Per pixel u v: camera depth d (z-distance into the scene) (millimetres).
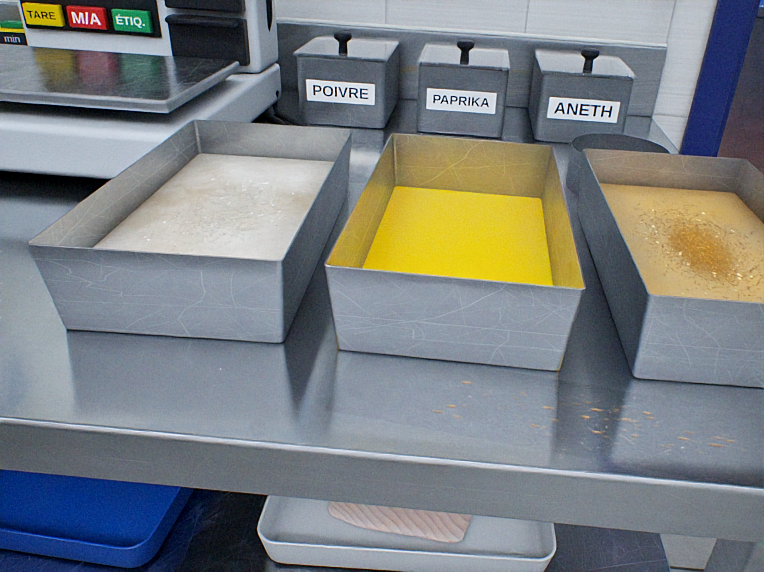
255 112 742
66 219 392
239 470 326
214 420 329
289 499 716
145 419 327
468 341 373
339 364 376
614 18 863
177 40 721
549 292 348
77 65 631
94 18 718
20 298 418
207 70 643
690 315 350
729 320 350
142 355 373
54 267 364
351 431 328
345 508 703
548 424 340
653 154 563
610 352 401
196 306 375
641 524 324
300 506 709
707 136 920
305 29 885
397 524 688
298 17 892
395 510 701
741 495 309
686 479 312
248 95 715
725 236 481
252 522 690
